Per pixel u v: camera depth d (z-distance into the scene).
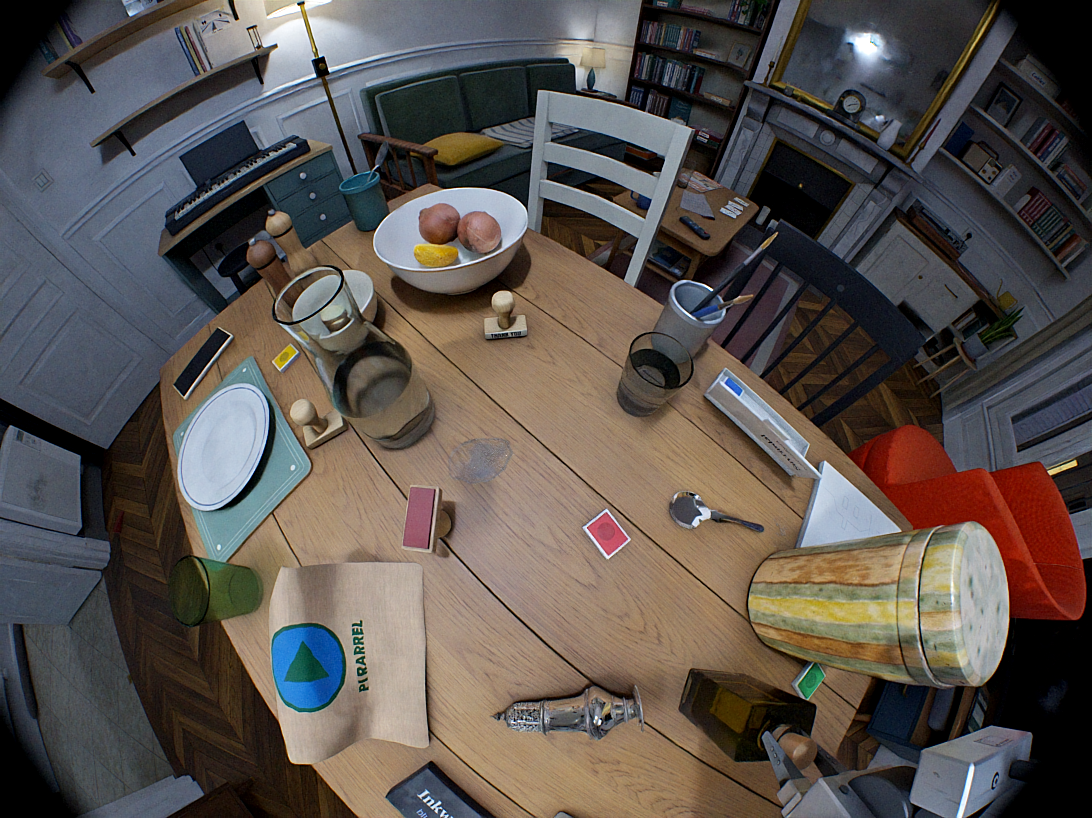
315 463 0.344
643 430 0.377
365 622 0.255
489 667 0.254
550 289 0.485
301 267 0.484
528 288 0.484
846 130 0.960
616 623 0.276
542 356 0.423
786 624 0.209
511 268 0.507
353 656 0.234
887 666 0.106
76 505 0.642
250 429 0.348
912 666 0.089
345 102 1.193
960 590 0.078
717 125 1.832
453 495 0.335
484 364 0.415
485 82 1.431
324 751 0.162
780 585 0.236
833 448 0.367
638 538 0.317
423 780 0.180
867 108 0.870
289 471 0.331
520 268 0.508
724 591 0.287
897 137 0.845
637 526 0.324
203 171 0.846
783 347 1.433
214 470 0.317
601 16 1.619
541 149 0.683
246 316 0.465
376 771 0.188
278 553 0.289
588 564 0.305
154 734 0.434
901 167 0.856
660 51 1.616
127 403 1.077
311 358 0.417
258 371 0.400
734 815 0.157
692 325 0.351
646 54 1.584
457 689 0.242
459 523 0.321
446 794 0.175
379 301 0.470
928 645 0.083
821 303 1.656
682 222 1.173
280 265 0.400
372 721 0.214
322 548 0.298
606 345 0.435
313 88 1.013
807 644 0.181
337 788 0.170
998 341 0.890
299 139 1.022
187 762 0.426
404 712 0.218
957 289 0.994
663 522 0.325
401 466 0.348
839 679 0.220
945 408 1.196
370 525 0.315
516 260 0.518
